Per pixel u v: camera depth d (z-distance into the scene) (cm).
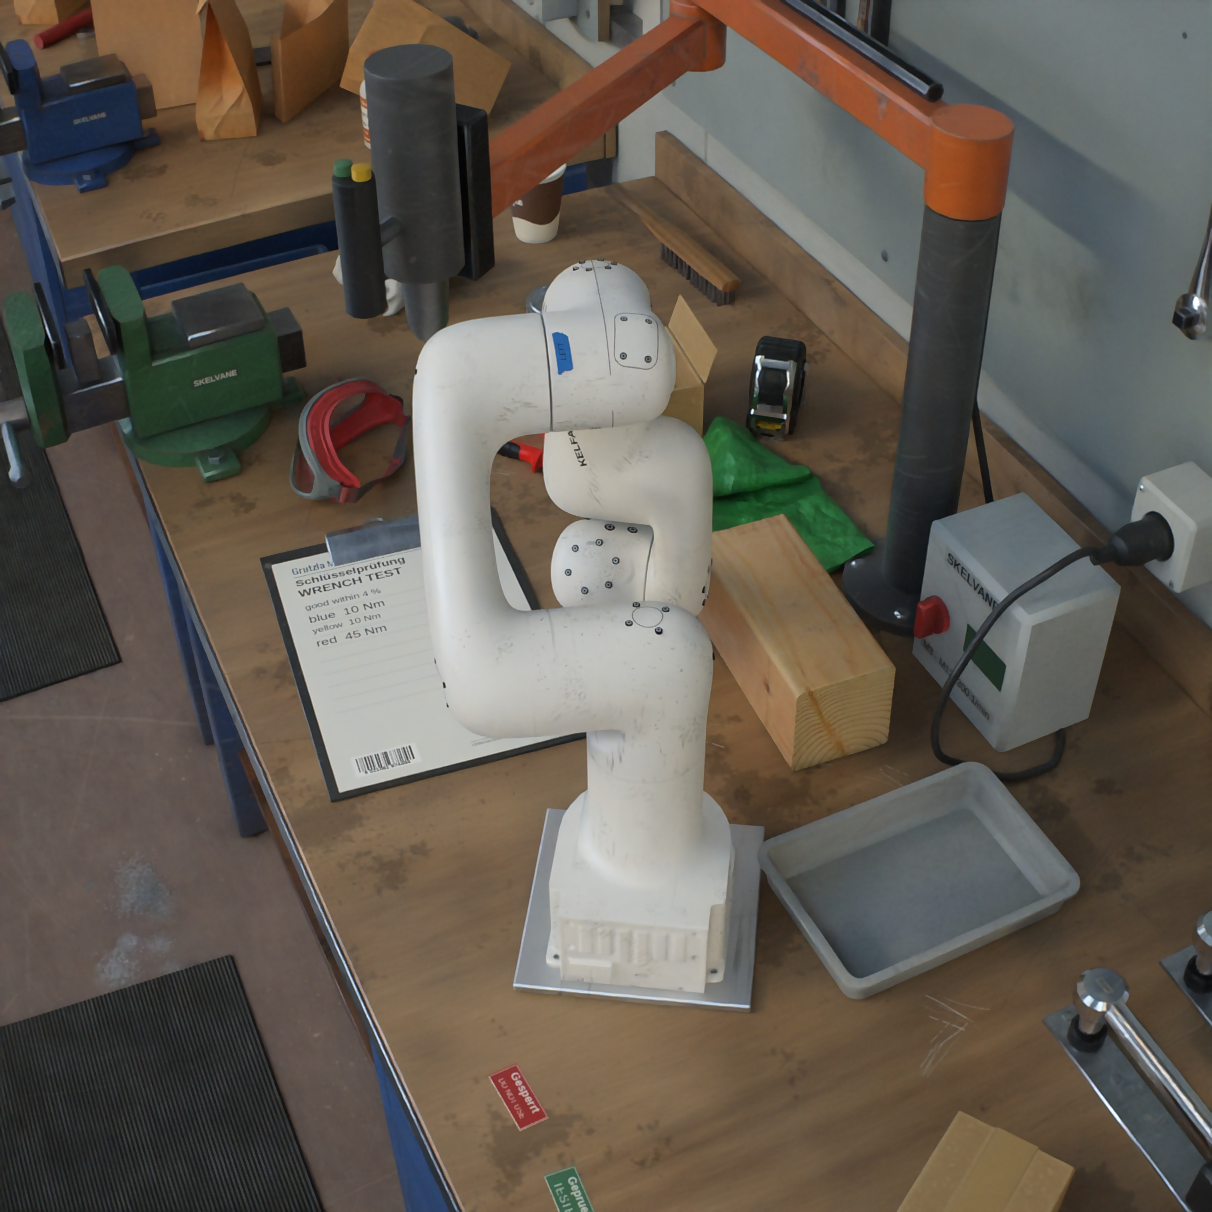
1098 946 121.4
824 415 171.5
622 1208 106.3
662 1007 118.2
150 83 216.0
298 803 132.8
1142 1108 110.4
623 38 211.9
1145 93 122.6
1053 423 148.3
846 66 130.8
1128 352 135.1
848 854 128.1
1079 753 136.0
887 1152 109.1
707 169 199.8
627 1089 113.2
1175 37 117.2
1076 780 133.8
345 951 122.0
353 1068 216.0
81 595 285.7
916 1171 107.9
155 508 161.7
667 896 115.1
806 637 133.6
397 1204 201.0
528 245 198.1
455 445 105.7
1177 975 118.7
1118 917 123.3
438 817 131.7
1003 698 132.1
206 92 217.2
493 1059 115.0
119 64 213.0
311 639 146.5
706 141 200.1
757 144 183.8
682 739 107.6
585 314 109.2
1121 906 124.1
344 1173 204.2
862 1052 115.1
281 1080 214.4
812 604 136.4
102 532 299.4
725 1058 115.0
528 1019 117.5
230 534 158.1
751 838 128.8
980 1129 102.7
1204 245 117.7
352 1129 209.0
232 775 236.7
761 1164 108.6
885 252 165.9
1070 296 140.1
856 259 175.8
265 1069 215.0
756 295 189.1
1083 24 126.5
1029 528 134.0
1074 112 131.4
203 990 224.4
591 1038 116.3
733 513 159.3
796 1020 117.2
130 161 218.3
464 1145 109.9
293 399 173.3
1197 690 139.8
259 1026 220.8
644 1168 108.5
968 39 141.4
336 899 125.6
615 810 112.2
